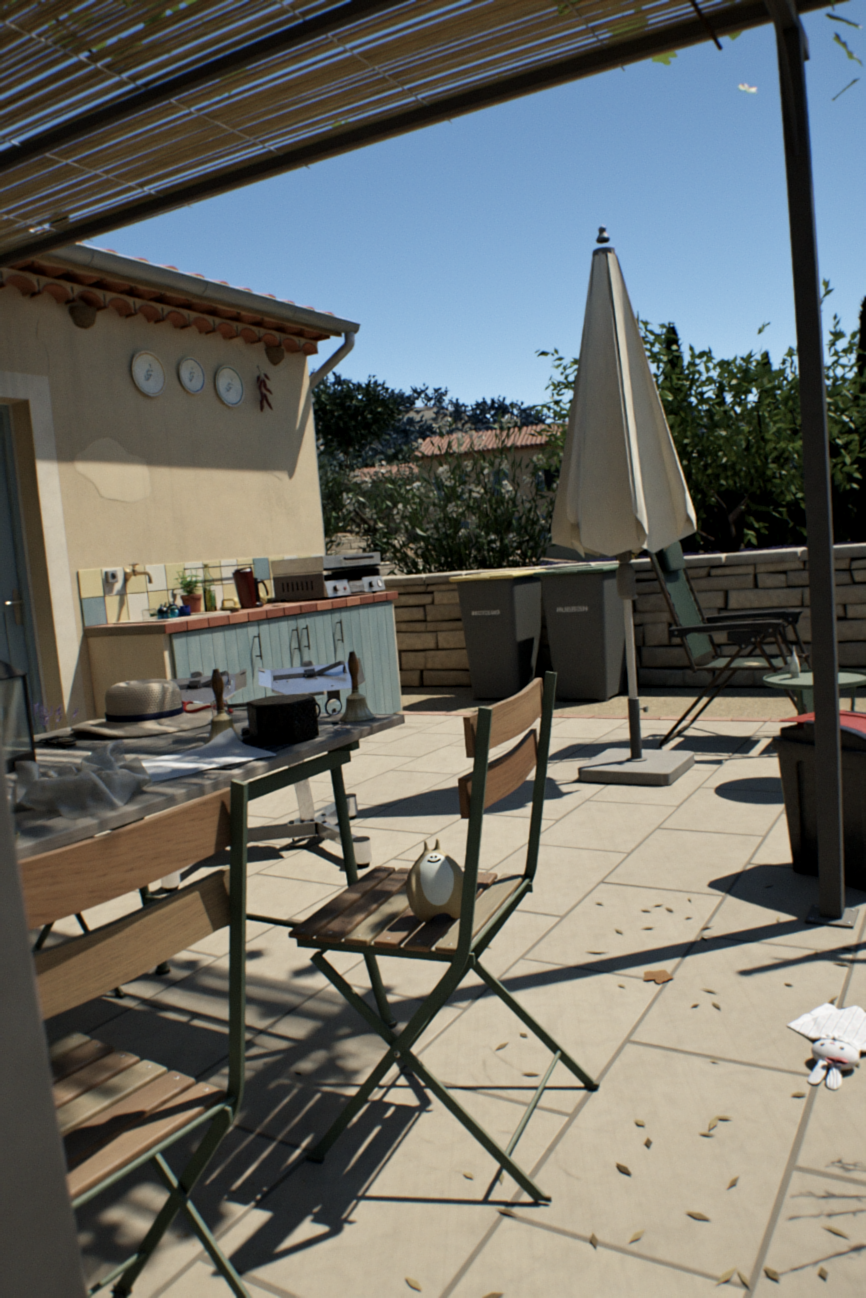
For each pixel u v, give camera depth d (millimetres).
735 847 3251
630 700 4366
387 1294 1367
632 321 4152
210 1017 2308
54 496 4810
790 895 2778
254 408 6156
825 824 2539
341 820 2095
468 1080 1939
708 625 4637
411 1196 1587
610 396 4120
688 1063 1931
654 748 4898
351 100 2859
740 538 9946
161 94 2626
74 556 4915
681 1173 1587
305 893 3153
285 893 3168
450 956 1560
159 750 1978
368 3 2248
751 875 2972
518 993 2310
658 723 5551
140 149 3096
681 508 4147
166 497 5481
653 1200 1525
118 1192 1650
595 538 4157
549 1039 1891
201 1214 1577
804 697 4645
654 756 4450
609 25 2477
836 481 9064
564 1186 1582
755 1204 1491
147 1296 1392
